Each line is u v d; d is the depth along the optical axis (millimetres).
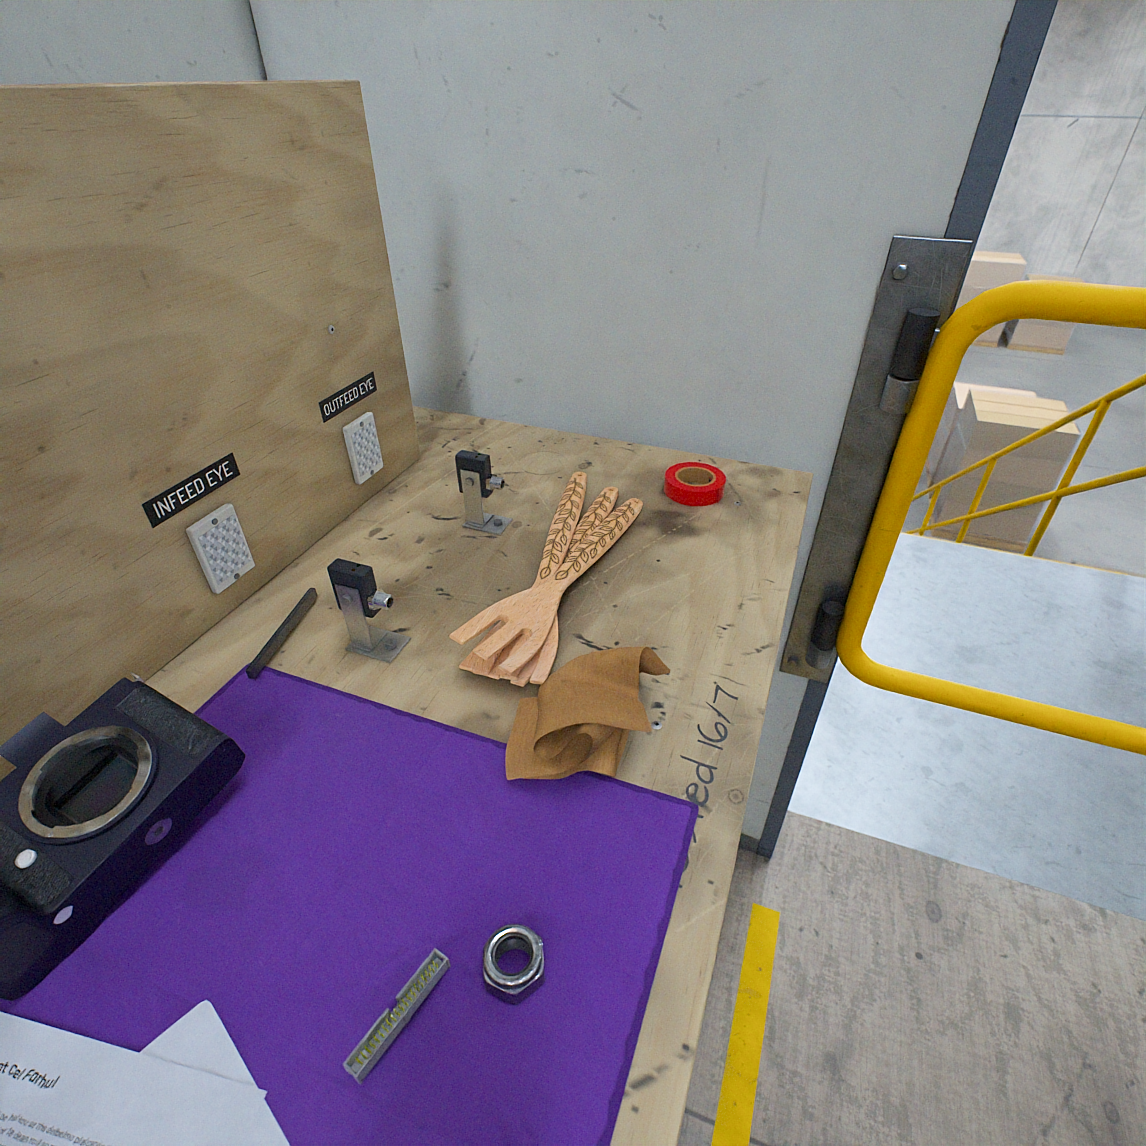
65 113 367
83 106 374
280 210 516
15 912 302
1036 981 1117
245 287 501
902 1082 1005
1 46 542
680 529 662
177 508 487
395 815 406
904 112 588
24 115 349
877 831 1337
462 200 773
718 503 702
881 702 1611
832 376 738
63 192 374
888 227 641
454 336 880
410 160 768
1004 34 539
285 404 564
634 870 378
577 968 338
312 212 546
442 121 731
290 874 377
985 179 592
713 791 422
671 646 528
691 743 452
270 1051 309
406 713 471
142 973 335
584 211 732
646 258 737
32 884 328
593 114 675
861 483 789
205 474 504
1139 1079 1009
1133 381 2640
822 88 599
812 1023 1067
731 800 416
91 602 442
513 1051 309
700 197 683
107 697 395
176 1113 289
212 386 493
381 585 589
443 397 942
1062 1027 1063
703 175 671
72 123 371
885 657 1734
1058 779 1437
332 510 652
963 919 1198
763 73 608
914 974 1125
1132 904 1221
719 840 395
